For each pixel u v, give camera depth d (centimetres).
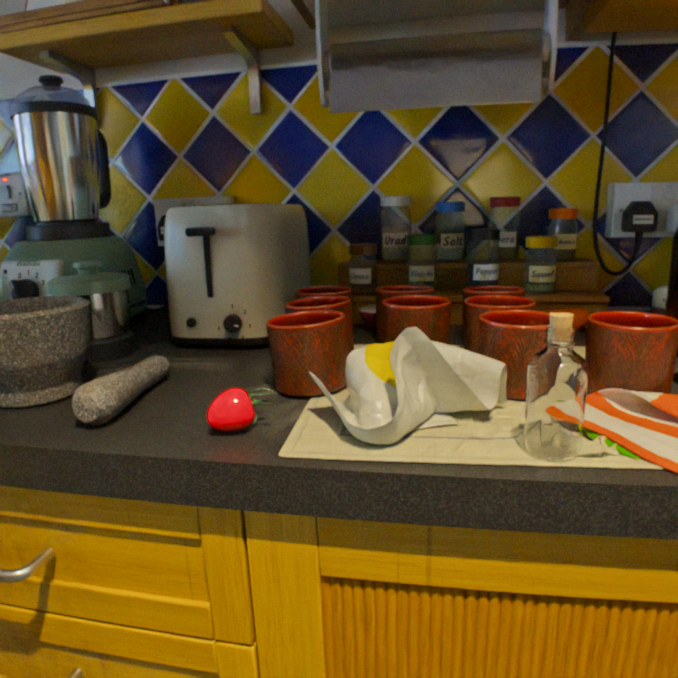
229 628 42.4
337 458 36.8
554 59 65.5
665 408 40.5
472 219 88.1
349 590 39.7
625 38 77.9
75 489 40.4
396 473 34.8
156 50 85.7
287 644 41.6
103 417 43.3
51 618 46.3
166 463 38.1
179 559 42.2
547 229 82.3
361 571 38.6
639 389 43.6
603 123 79.4
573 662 37.6
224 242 65.2
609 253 85.2
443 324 56.7
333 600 40.3
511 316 51.7
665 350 42.8
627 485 32.1
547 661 38.0
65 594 45.2
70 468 40.0
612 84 79.2
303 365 47.9
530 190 85.2
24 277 75.9
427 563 37.4
